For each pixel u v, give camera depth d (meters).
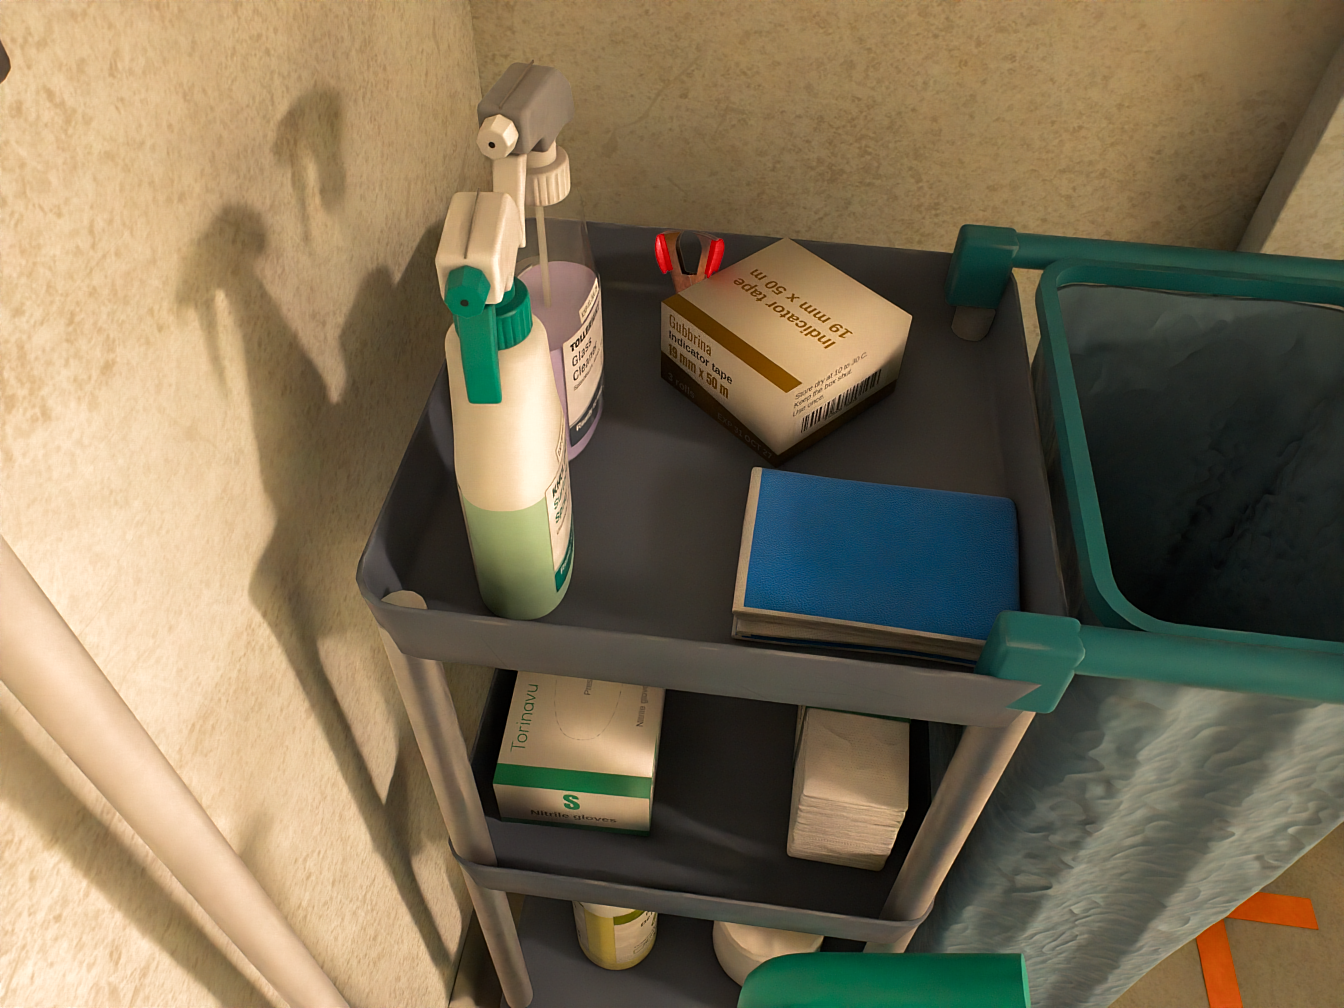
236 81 0.495
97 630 0.433
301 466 0.612
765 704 0.924
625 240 0.759
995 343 0.729
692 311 0.664
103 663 0.440
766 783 0.874
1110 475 0.821
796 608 0.565
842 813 0.761
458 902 1.121
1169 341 0.721
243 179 0.511
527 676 0.861
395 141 0.704
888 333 0.656
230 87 0.490
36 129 0.367
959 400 0.708
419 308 0.789
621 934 1.007
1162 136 0.837
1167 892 0.730
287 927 0.478
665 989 1.078
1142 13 0.769
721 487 0.651
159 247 0.447
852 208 0.922
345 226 0.637
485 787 0.862
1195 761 0.603
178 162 0.455
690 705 0.922
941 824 0.638
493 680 0.878
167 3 0.434
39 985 0.420
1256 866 0.693
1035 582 0.571
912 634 0.555
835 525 0.604
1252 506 0.805
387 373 0.736
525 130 0.488
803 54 0.825
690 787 0.870
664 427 0.686
